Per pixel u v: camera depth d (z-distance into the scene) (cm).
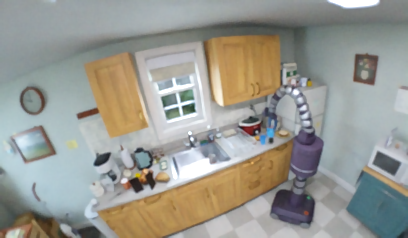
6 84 92.3
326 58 175.5
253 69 165.4
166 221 158.0
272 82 181.5
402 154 94.8
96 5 44.2
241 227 176.8
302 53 208.0
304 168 134.6
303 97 124.6
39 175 134.6
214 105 197.6
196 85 186.5
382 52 110.3
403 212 87.9
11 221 118.5
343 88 166.5
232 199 186.4
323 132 213.7
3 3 16.9
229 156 167.6
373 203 119.8
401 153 96.2
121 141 166.7
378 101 129.2
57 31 51.5
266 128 201.1
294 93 127.7
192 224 176.1
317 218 164.7
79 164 154.2
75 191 161.2
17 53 49.7
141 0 53.2
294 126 187.7
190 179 144.6
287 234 156.6
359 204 136.6
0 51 36.8
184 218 166.6
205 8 83.3
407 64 91.0
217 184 165.7
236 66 156.3
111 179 136.3
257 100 221.2
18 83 99.0
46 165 136.1
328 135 206.3
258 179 184.9
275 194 214.1
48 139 130.2
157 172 157.7
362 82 140.0
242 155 166.6
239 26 170.1
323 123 210.1
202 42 164.6
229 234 170.4
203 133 204.2
